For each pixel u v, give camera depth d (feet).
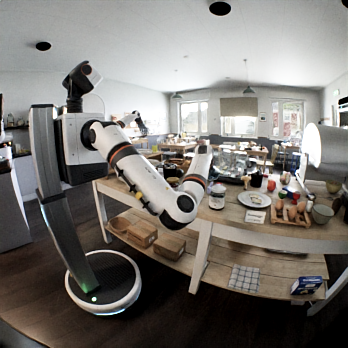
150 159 5.842
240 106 15.489
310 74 6.535
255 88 13.956
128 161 1.265
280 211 1.677
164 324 1.744
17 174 6.082
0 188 2.950
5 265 2.166
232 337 1.116
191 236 3.792
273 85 11.931
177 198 1.130
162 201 1.117
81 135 1.595
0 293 1.156
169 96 21.259
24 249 3.212
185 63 9.938
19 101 6.839
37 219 5.184
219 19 4.371
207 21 4.681
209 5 3.562
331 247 0.820
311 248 1.067
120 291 2.031
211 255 2.973
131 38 6.327
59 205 1.588
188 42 6.824
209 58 8.712
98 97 12.148
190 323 1.710
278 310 1.283
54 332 1.005
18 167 6.131
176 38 6.460
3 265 2.118
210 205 2.095
